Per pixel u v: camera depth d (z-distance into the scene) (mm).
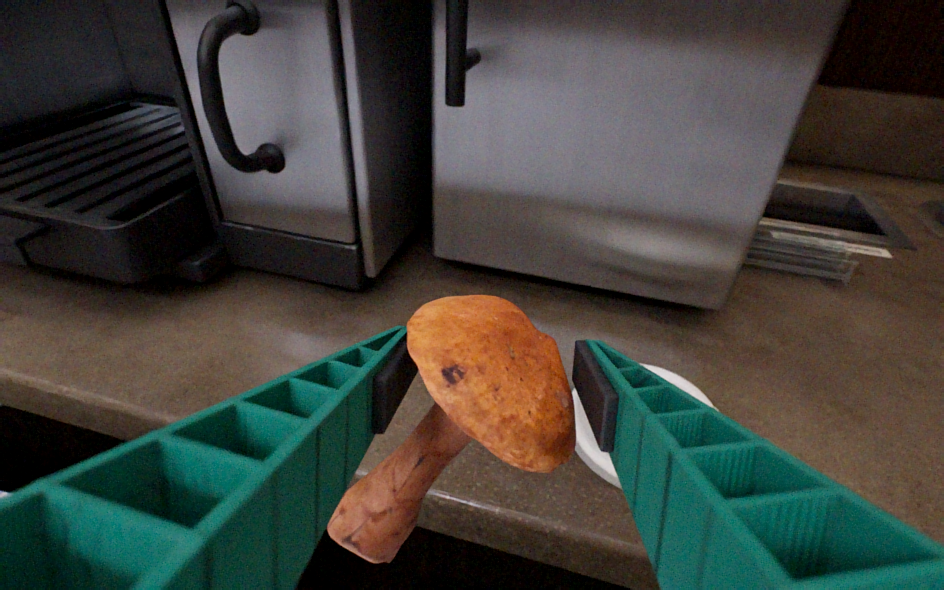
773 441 305
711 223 339
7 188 362
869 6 619
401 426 299
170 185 381
